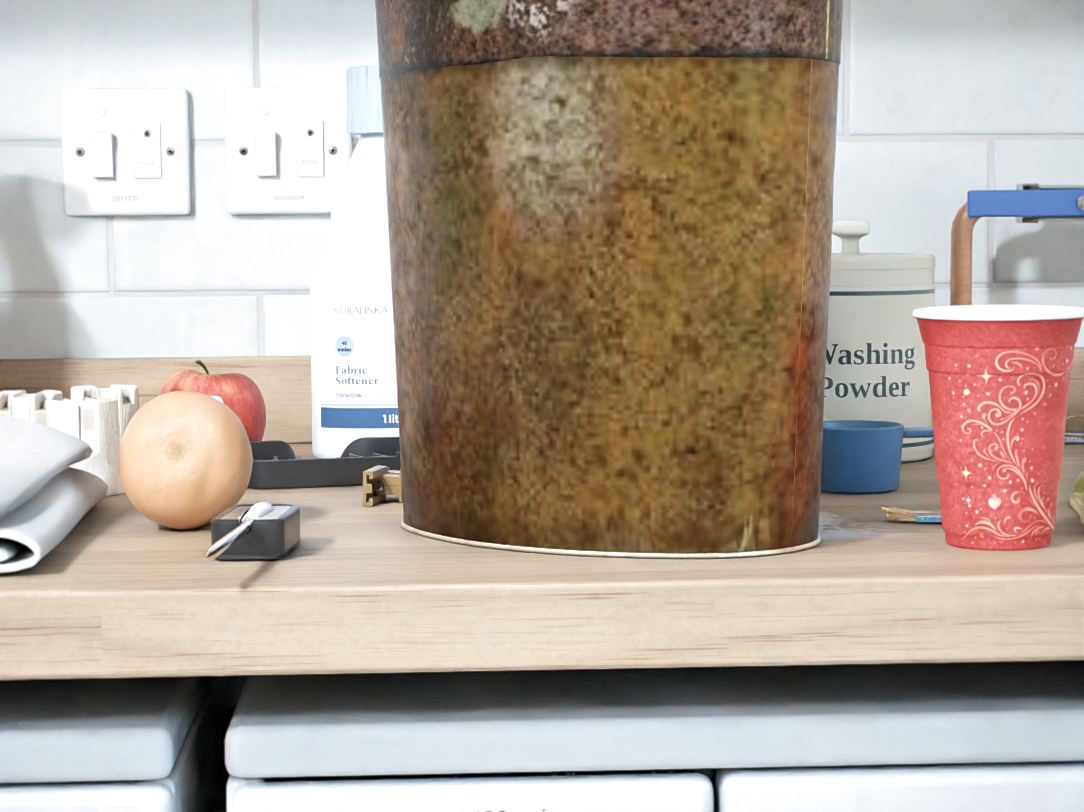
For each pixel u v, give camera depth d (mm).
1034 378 1089
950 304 1631
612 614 1023
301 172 1635
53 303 1644
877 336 1471
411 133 1148
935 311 1146
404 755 1070
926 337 1110
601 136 1073
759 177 1069
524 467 1107
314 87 1635
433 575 1043
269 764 1067
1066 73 1668
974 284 1678
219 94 1638
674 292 1073
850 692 1132
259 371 1639
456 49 1111
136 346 1649
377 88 1508
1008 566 1055
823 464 1332
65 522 1134
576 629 1023
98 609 1011
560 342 1091
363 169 1520
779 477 1093
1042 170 1673
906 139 1667
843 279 1469
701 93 1061
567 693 1136
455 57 1112
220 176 1643
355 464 1384
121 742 1063
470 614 1020
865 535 1160
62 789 1066
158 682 1171
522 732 1072
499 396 1112
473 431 1126
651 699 1120
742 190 1068
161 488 1173
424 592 1018
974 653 1033
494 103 1098
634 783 1077
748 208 1069
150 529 1204
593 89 1072
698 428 1078
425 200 1141
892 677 1168
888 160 1667
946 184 1670
